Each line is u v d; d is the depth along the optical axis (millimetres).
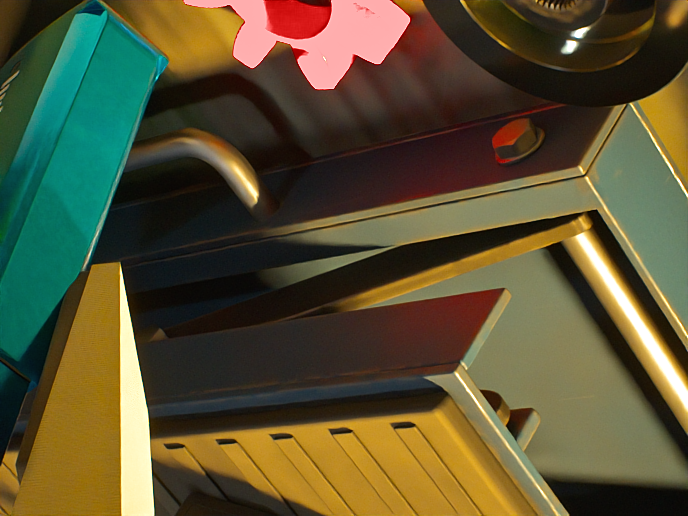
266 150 685
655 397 671
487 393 555
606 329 659
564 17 534
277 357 570
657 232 581
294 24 612
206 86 676
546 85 556
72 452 130
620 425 692
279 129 673
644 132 583
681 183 594
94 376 142
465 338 516
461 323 523
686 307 587
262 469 571
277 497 576
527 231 596
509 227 605
